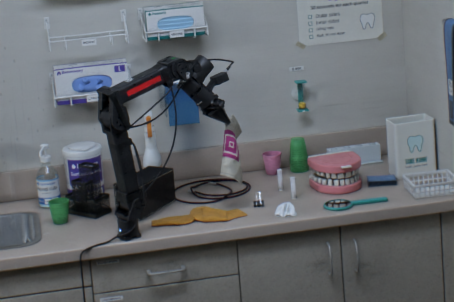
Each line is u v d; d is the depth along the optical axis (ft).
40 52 13.424
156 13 13.211
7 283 11.893
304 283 12.412
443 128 13.055
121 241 11.981
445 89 12.867
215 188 13.421
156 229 12.247
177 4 13.457
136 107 13.689
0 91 13.408
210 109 12.419
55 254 11.839
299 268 12.381
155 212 12.771
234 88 13.850
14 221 13.026
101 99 11.871
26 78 13.437
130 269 12.083
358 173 13.119
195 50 13.714
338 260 12.440
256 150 13.924
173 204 12.986
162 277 12.150
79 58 13.505
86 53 13.511
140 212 11.986
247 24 13.774
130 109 13.680
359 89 14.102
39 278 11.940
